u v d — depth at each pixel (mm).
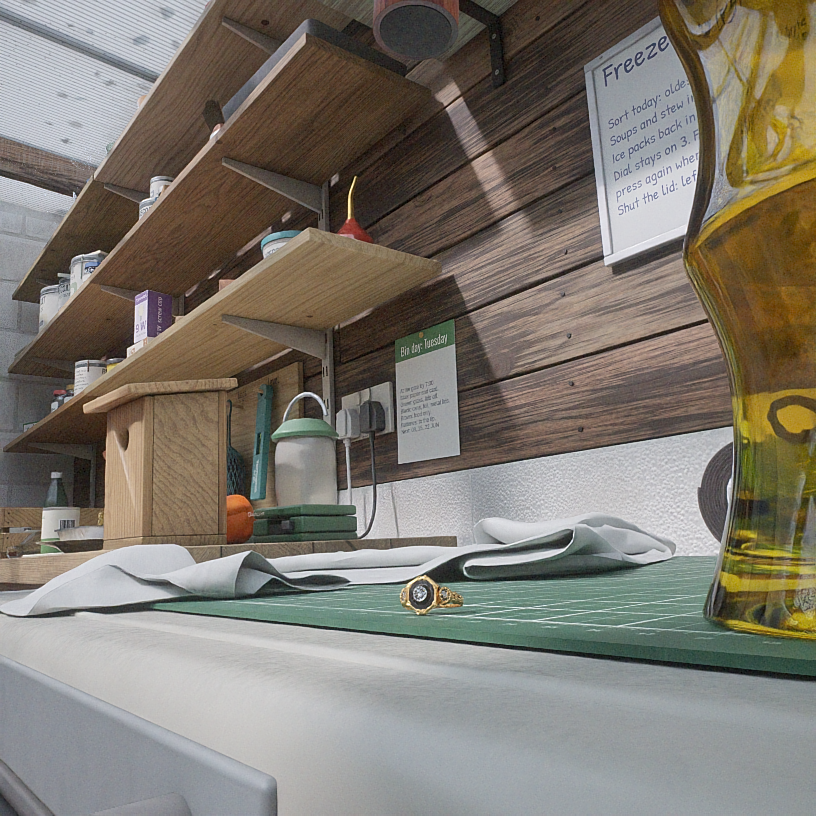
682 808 68
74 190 2546
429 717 103
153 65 2089
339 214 1407
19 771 244
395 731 103
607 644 138
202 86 1573
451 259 1133
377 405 1219
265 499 1519
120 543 877
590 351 907
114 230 2237
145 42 1999
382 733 104
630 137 875
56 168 2520
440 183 1169
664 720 92
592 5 948
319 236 988
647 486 827
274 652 172
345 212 1390
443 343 1127
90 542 1094
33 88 2188
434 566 378
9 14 1900
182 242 1668
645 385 841
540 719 95
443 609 225
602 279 900
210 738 137
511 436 1002
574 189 949
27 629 291
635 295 861
